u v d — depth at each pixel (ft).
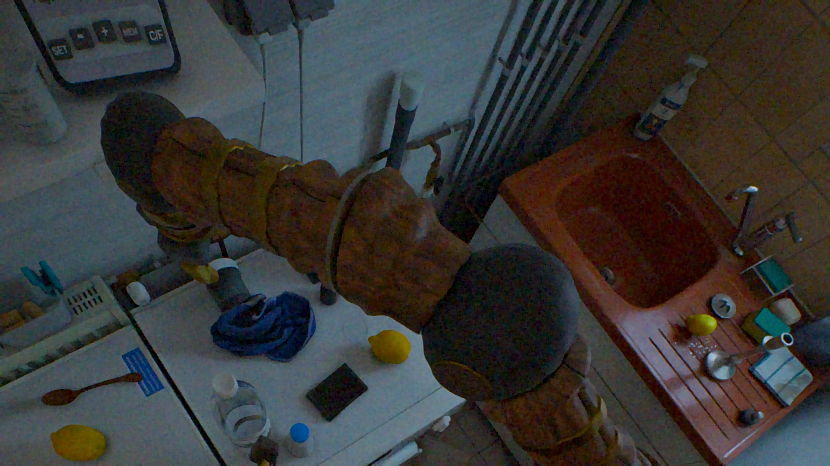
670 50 3.239
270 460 1.193
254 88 1.207
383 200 0.610
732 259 3.416
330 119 2.507
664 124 3.408
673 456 3.357
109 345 2.545
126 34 1.018
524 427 0.851
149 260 2.649
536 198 3.286
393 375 2.746
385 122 2.789
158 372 2.546
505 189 3.275
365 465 2.682
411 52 2.424
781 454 3.009
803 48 2.699
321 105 2.385
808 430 3.086
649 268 3.978
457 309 0.644
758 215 3.329
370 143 2.880
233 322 2.463
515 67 3.062
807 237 3.160
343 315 2.789
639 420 3.448
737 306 3.310
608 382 3.506
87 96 1.120
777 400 3.182
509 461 5.736
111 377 2.507
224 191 0.755
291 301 2.743
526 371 0.657
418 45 2.410
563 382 0.728
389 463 3.189
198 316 2.657
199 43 1.203
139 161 0.822
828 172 2.895
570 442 0.865
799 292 3.372
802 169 2.991
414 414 2.708
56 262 2.280
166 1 1.217
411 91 2.447
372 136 2.832
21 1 0.925
